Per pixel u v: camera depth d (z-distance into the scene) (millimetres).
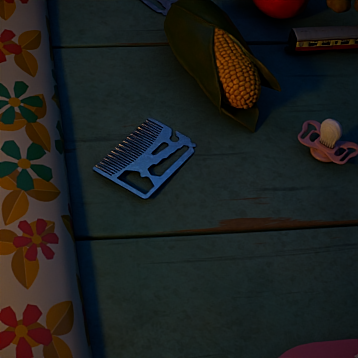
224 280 731
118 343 685
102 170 798
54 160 780
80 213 765
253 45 925
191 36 851
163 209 775
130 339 688
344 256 756
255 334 699
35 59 861
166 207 777
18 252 699
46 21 909
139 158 805
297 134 846
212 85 828
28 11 903
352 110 874
